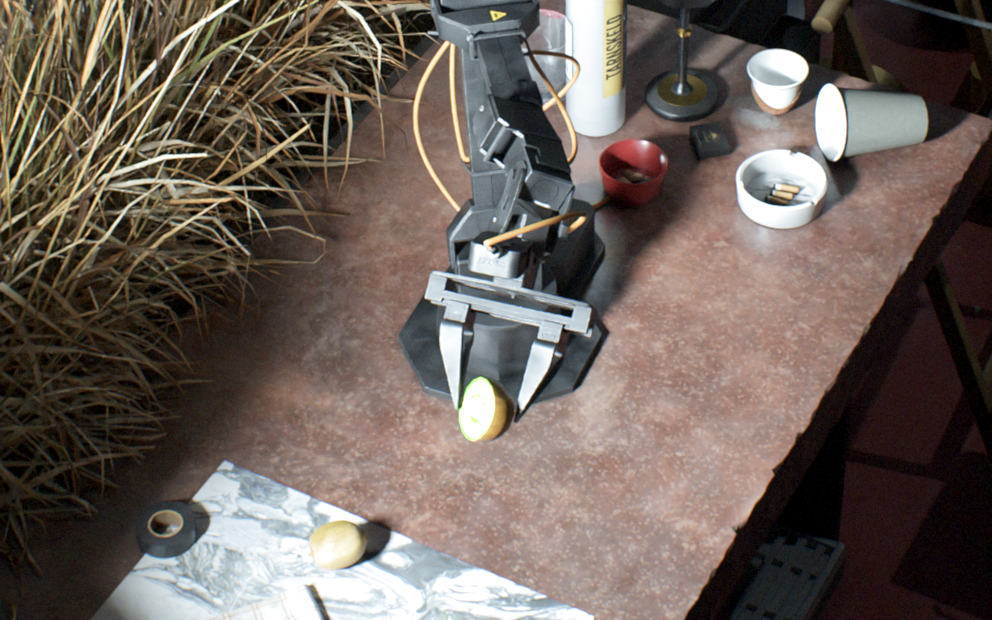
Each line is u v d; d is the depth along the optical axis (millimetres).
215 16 3032
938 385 4028
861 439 3945
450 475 2733
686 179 3084
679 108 3163
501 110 2437
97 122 2988
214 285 2830
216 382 2842
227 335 2898
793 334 2883
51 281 2744
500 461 2747
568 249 2915
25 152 2708
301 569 2638
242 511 2699
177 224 2839
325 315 2919
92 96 2934
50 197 2656
